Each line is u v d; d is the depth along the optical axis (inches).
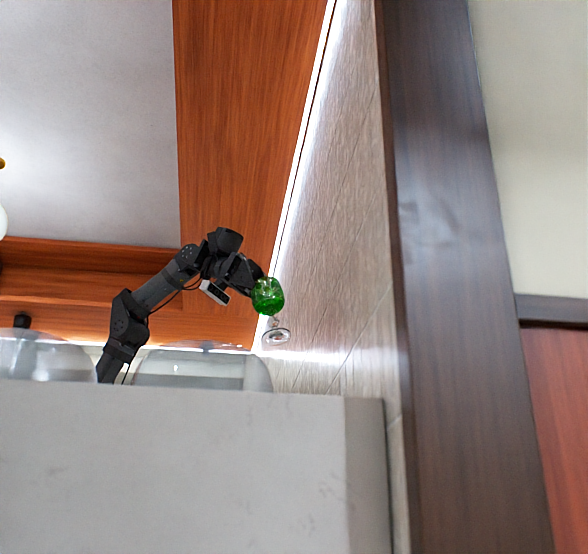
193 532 34.62
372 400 39.36
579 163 44.11
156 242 147.14
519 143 44.19
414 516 31.51
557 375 36.54
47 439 35.77
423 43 45.45
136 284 156.95
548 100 46.47
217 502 35.48
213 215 108.48
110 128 113.13
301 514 35.79
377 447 38.08
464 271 37.26
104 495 34.85
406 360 34.65
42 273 154.92
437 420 32.94
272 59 78.23
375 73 48.82
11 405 36.33
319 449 37.56
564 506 33.18
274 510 35.69
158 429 36.83
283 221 109.82
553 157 44.03
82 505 34.48
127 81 103.21
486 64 47.30
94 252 149.05
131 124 112.16
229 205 105.82
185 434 36.91
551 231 41.13
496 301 36.64
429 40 45.67
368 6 53.29
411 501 32.12
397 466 35.99
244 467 36.52
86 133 114.35
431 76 44.08
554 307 37.92
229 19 73.09
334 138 65.63
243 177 99.10
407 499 32.78
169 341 157.72
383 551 35.49
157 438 36.60
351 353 50.11
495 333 35.69
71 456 35.53
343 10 65.79
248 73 80.27
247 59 78.27
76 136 115.09
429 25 46.38
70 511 34.27
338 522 35.86
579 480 33.92
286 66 79.19
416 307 35.76
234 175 98.68
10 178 126.27
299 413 38.38
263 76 80.68
